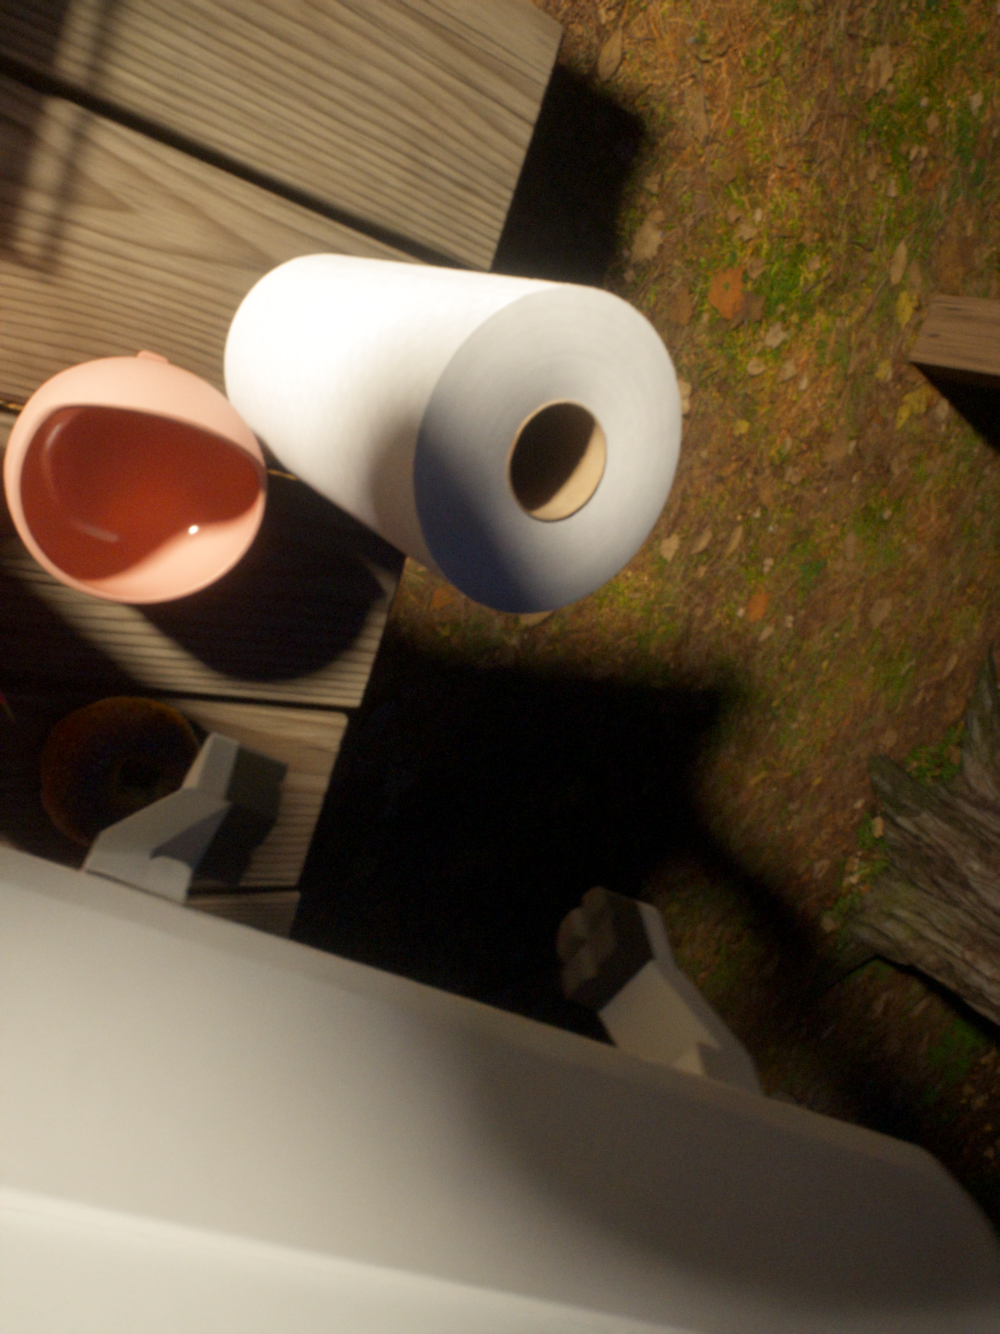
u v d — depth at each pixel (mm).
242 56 435
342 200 485
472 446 320
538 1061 125
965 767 2727
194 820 137
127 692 541
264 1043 105
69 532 463
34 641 492
